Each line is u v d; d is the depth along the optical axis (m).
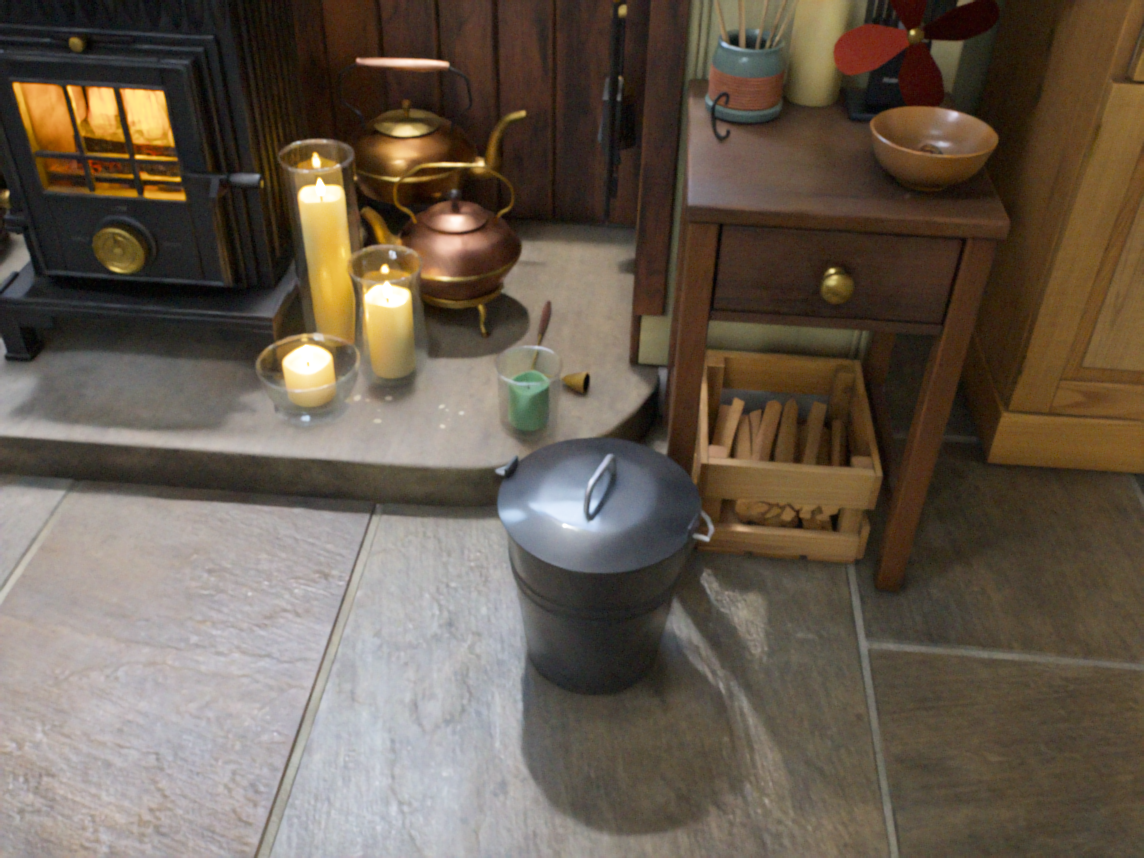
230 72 1.451
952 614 1.394
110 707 1.256
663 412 1.670
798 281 1.166
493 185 2.005
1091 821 1.170
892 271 1.150
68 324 1.737
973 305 1.163
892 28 1.211
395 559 1.449
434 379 1.644
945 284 1.153
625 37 1.826
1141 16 1.265
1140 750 1.242
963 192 1.147
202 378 1.633
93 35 1.412
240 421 1.555
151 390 1.607
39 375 1.630
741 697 1.285
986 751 1.236
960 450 1.653
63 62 1.407
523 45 1.849
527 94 1.898
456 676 1.300
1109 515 1.547
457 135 1.808
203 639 1.337
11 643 1.326
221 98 1.461
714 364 1.549
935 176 1.109
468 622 1.366
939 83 1.230
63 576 1.413
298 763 1.207
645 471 1.227
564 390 1.629
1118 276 1.441
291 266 1.698
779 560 1.462
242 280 1.616
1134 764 1.227
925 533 1.510
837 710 1.274
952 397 1.235
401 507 1.527
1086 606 1.410
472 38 1.849
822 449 1.537
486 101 1.912
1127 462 1.605
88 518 1.498
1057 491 1.584
